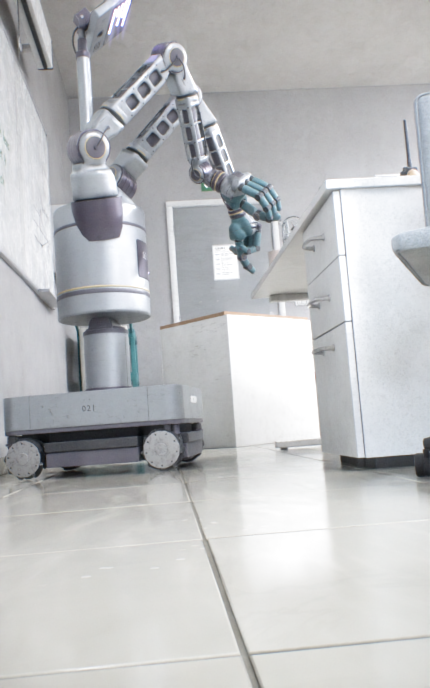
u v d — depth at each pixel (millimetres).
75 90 6226
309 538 843
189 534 942
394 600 541
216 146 3025
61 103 5854
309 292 2209
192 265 6254
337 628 480
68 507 1405
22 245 3615
